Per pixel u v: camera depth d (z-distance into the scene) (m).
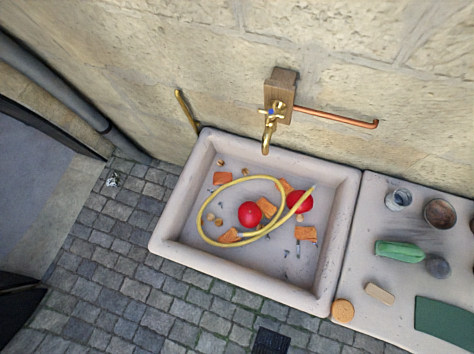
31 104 1.289
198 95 0.862
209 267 0.851
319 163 0.950
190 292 1.575
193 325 1.515
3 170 1.945
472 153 0.662
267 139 0.629
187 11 0.553
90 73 0.972
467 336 0.739
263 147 0.648
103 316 1.557
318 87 0.635
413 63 0.484
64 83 1.084
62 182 1.883
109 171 1.890
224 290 1.567
